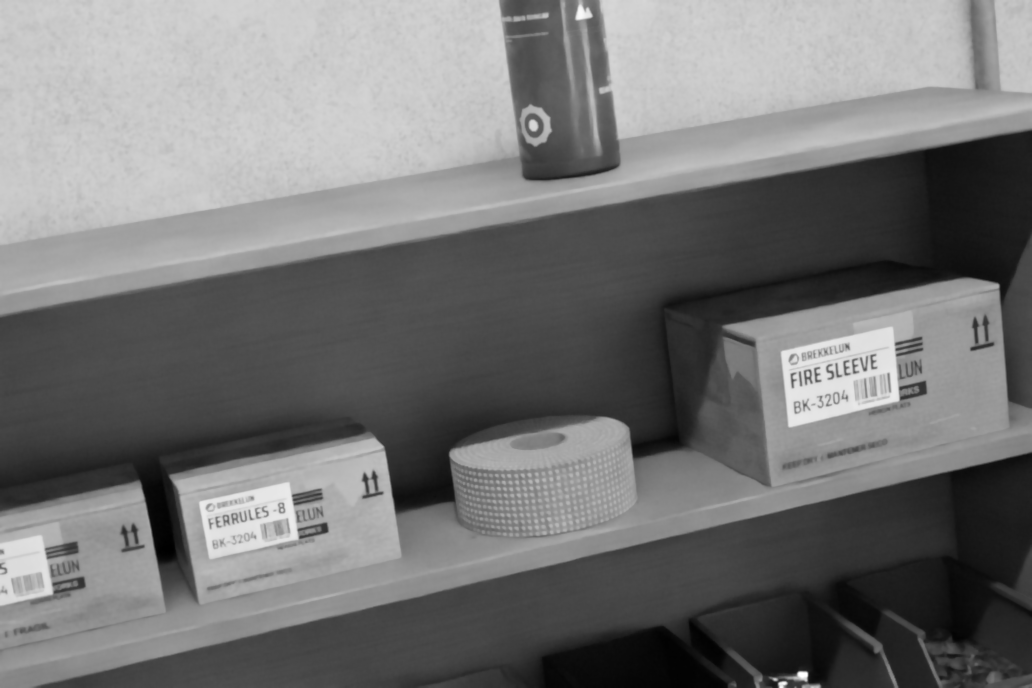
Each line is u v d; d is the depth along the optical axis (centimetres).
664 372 140.4
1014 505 141.1
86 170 126.4
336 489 119.3
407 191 123.0
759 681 131.1
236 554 117.8
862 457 127.7
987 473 144.1
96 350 127.0
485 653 140.0
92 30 124.9
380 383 133.7
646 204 137.6
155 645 113.4
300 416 132.3
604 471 122.7
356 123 131.6
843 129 124.2
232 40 127.9
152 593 116.6
